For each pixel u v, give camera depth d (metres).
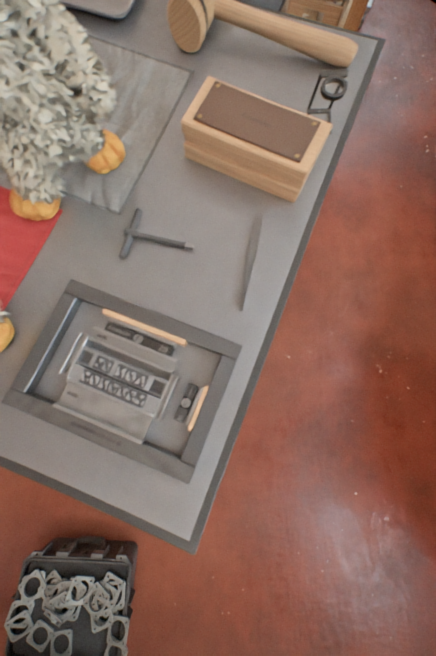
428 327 1.228
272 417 1.151
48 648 0.898
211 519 1.072
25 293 0.326
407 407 1.155
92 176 0.359
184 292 0.325
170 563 1.043
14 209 0.326
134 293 0.325
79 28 0.255
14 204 0.324
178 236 0.341
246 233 0.341
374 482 1.096
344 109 0.378
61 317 0.303
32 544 1.063
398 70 1.530
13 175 0.297
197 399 0.283
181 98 0.386
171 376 0.284
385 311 1.245
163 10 0.418
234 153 0.320
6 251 0.337
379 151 1.427
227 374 0.288
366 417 1.148
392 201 1.365
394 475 1.101
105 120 0.377
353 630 1.000
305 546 1.051
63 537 1.063
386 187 1.383
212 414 0.279
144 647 0.995
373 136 1.447
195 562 1.043
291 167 0.301
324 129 0.309
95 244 0.339
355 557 1.044
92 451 0.288
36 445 0.290
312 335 1.225
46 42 0.235
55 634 0.901
